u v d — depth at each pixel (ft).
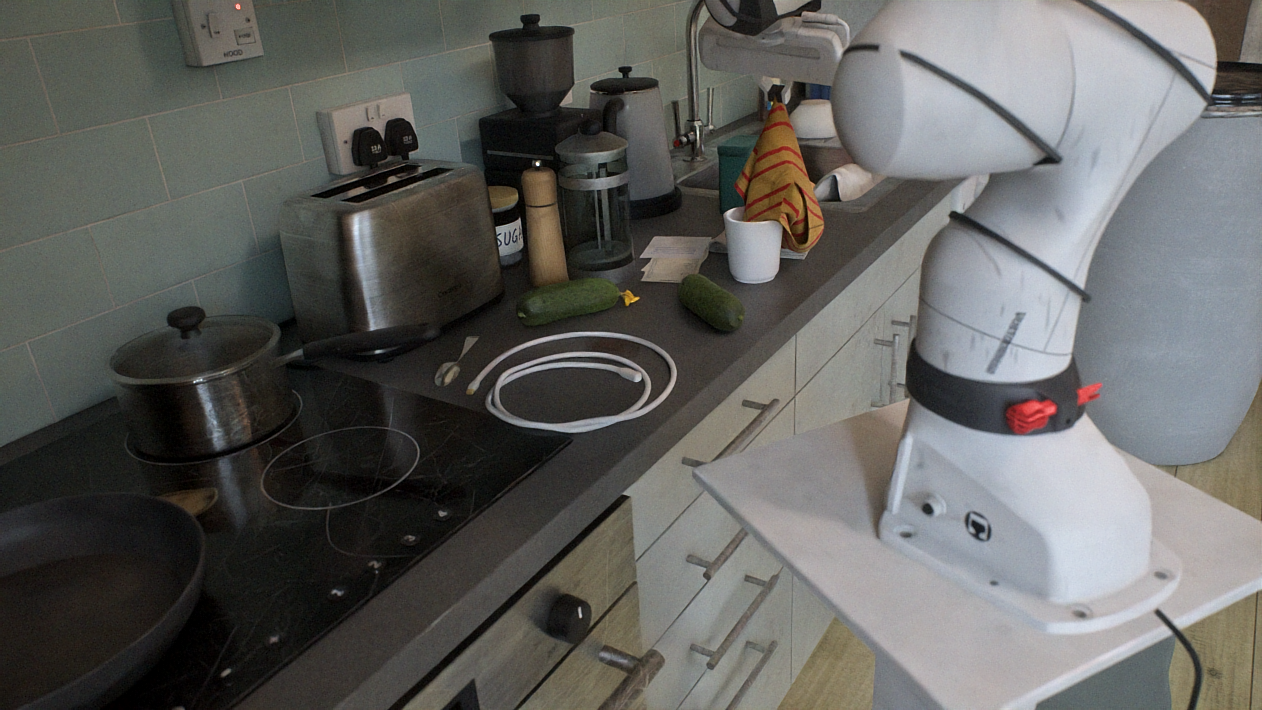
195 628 2.341
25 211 3.225
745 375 3.684
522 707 2.740
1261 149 6.765
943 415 2.241
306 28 4.035
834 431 2.898
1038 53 1.852
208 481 2.974
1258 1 15.038
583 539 2.867
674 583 3.789
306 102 4.103
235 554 2.613
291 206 3.637
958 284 2.117
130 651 2.055
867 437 2.855
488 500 2.782
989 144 1.904
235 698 2.118
